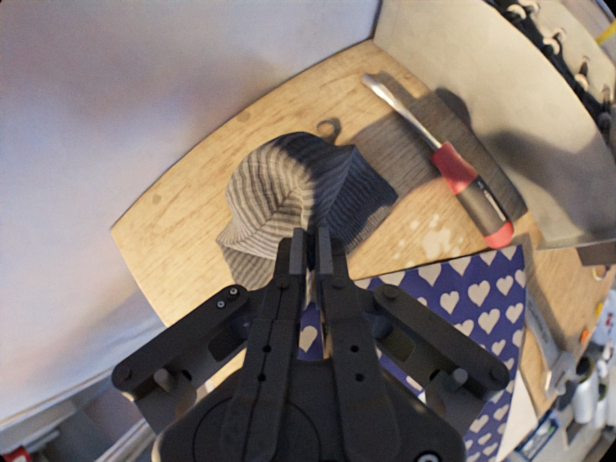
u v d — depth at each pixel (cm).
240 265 18.6
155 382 5.8
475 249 19.3
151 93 12.4
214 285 18.9
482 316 18.1
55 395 39.8
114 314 36.9
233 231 16.1
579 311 18.1
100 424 89.8
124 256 19.1
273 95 21.0
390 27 18.4
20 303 13.1
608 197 8.9
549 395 15.3
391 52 21.2
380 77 21.3
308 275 17.2
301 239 11.7
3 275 9.8
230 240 16.1
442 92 19.9
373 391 5.1
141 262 19.1
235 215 13.9
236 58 15.0
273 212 13.0
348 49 21.8
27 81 5.0
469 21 11.6
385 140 20.4
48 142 8.5
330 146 13.6
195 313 7.8
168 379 5.7
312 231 12.1
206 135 20.6
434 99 21.1
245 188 12.3
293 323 7.1
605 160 8.0
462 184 17.5
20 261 11.2
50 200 11.3
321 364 6.5
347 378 5.4
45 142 8.3
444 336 6.7
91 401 92.6
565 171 12.3
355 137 20.4
